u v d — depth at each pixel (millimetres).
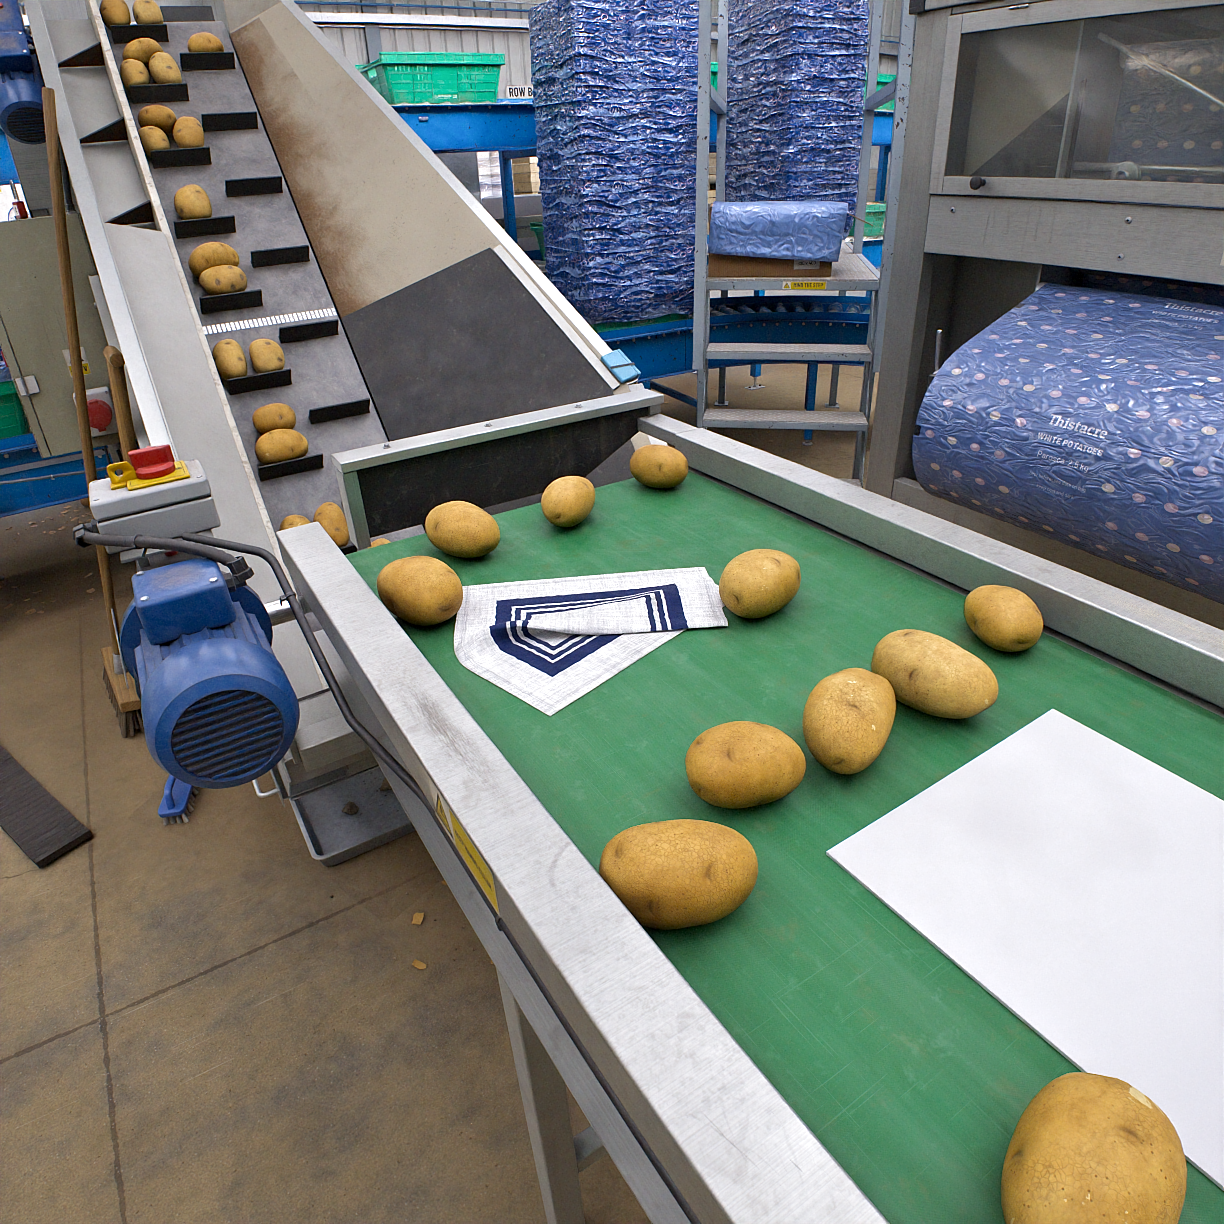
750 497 1191
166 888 1600
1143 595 1927
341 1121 1182
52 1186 1088
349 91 1981
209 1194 1086
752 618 853
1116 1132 329
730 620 866
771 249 2816
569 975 436
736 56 3501
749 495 1198
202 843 1711
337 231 1926
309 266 1906
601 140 3053
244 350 1771
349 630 779
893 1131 399
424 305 1867
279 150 1979
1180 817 577
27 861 1668
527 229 4364
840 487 1065
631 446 1697
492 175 10130
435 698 673
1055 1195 318
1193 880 525
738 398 4755
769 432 4144
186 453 1463
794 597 905
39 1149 1135
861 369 5324
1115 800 597
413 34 10430
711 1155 350
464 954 1447
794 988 477
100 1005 1360
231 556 793
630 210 3241
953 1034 444
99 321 1904
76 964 1436
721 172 3505
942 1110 407
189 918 1531
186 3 2447
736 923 521
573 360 1814
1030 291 2242
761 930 515
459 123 3438
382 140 1950
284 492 1697
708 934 514
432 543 1028
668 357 3590
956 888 533
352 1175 1112
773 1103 369
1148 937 488
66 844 1675
